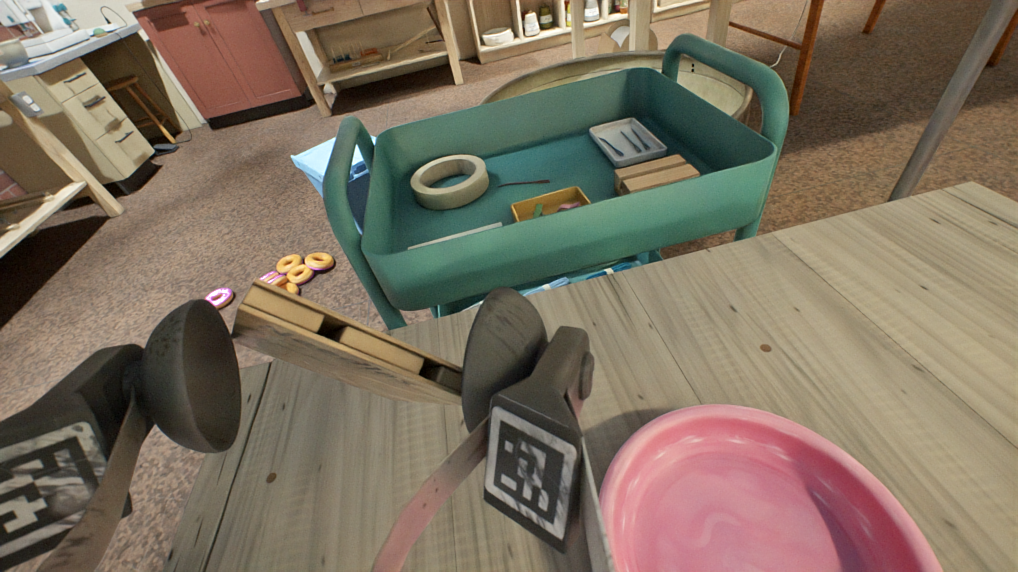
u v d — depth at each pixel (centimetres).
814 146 173.6
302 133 293.2
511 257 39.1
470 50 355.4
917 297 26.8
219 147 301.9
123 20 291.2
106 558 99.3
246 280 173.6
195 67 301.7
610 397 25.4
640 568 18.2
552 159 59.2
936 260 28.6
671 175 46.2
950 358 23.6
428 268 38.2
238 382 12.7
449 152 62.7
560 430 6.8
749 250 32.4
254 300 8.0
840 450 18.4
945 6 260.3
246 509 24.2
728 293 29.7
